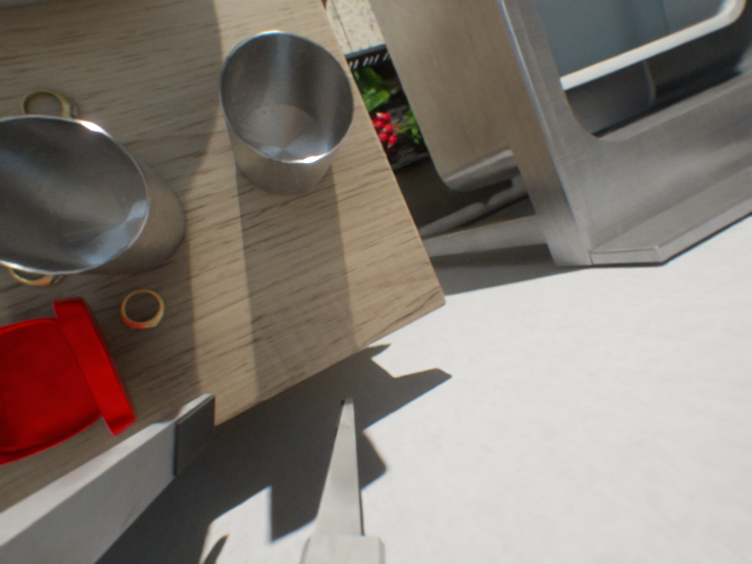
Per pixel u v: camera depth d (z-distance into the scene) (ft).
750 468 0.392
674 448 0.440
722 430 0.441
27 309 0.581
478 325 1.069
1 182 0.464
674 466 0.419
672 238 0.950
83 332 0.453
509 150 1.428
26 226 0.505
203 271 0.653
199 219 0.653
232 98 0.558
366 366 1.126
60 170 0.539
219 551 0.595
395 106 3.366
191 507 0.759
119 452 0.395
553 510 0.423
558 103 1.098
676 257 0.959
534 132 1.114
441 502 0.499
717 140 1.286
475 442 0.586
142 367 0.623
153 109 0.636
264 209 0.686
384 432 0.725
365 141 0.746
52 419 0.587
